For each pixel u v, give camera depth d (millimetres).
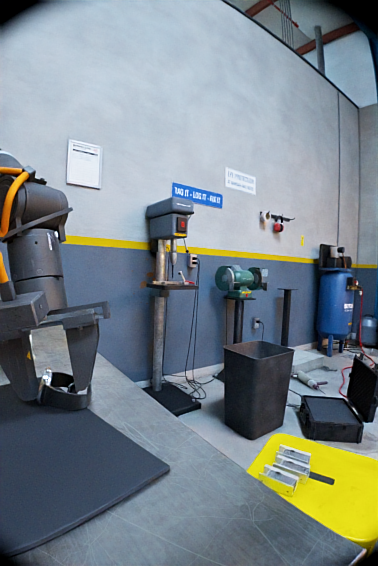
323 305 3626
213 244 2727
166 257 2430
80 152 1934
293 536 154
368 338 4000
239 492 195
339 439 1682
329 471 548
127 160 2154
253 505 182
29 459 210
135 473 206
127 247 2215
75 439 245
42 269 296
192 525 165
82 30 1831
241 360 1755
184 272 2553
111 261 2148
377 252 4304
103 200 2074
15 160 334
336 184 4029
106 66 1975
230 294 2685
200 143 2541
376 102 4124
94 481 194
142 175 2238
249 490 197
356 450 1589
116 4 1942
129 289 2253
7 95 1624
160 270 2239
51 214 314
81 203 1983
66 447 232
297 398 2350
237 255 2928
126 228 2197
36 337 613
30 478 189
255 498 189
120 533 155
